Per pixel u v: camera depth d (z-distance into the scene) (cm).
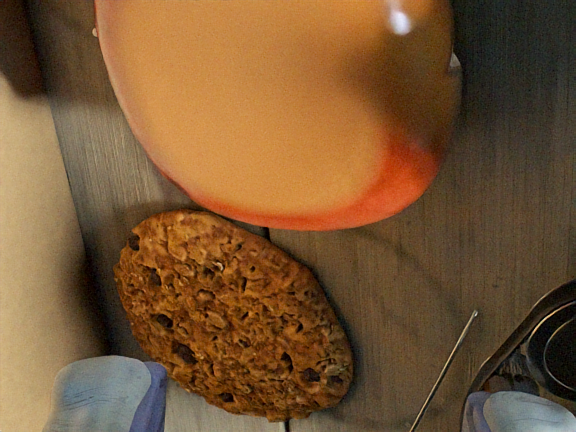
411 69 31.2
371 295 42.1
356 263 41.6
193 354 45.9
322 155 33.0
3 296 42.9
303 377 44.2
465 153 37.5
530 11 34.2
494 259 39.1
